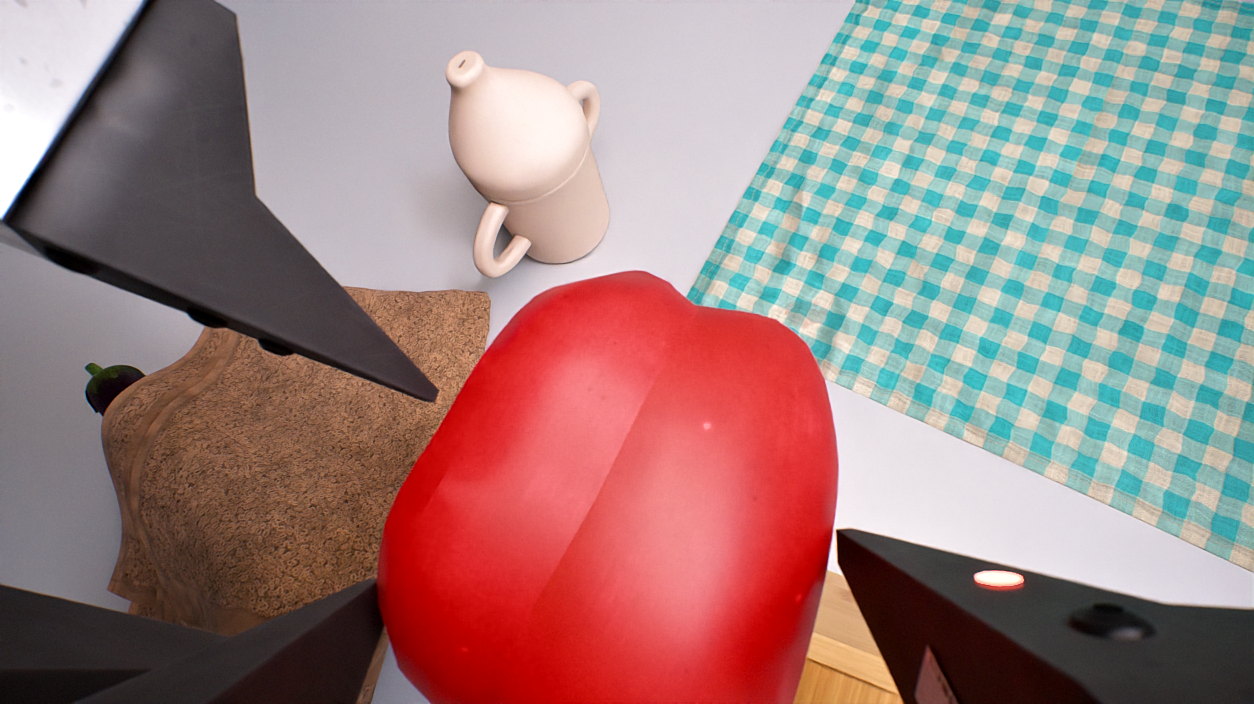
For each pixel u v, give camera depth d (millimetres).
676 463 83
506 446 85
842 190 381
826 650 200
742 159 404
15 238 83
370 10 527
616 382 88
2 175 68
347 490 331
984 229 355
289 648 72
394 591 84
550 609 79
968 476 311
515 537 81
